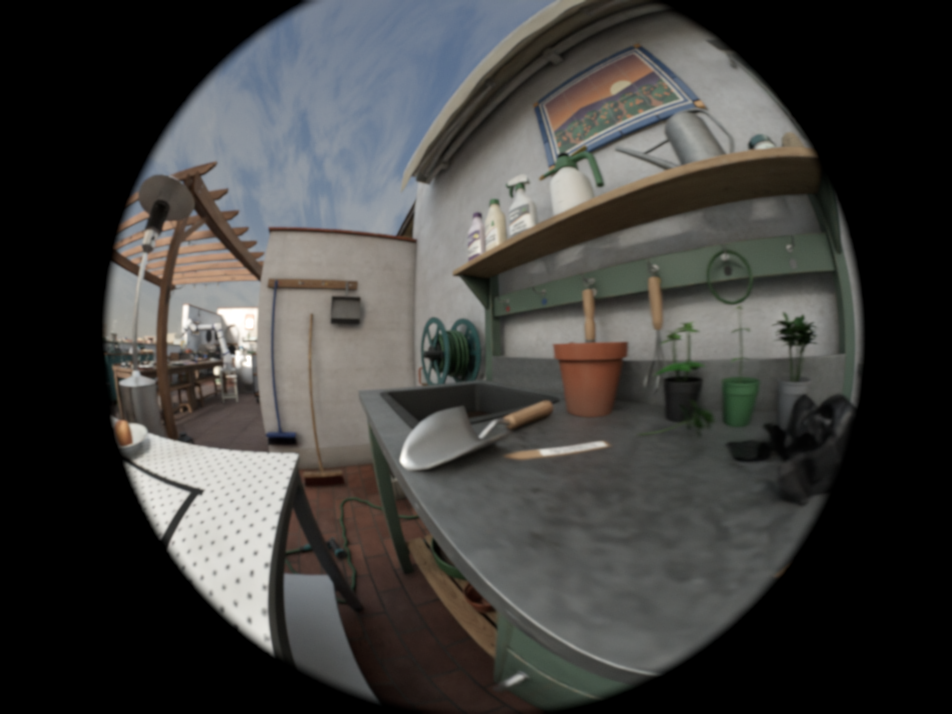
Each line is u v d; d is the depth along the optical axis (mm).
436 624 388
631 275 496
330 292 1655
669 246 448
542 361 730
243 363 3389
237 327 5922
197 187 620
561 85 597
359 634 241
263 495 241
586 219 462
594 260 648
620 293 525
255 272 3109
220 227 1354
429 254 1781
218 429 1456
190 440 718
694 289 404
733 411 214
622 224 460
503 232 768
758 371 228
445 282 1514
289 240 1423
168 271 583
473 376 1118
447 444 308
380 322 1895
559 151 695
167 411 546
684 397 293
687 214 388
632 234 534
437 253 1643
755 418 198
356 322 1720
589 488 188
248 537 126
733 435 188
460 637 330
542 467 245
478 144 1197
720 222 315
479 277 955
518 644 84
